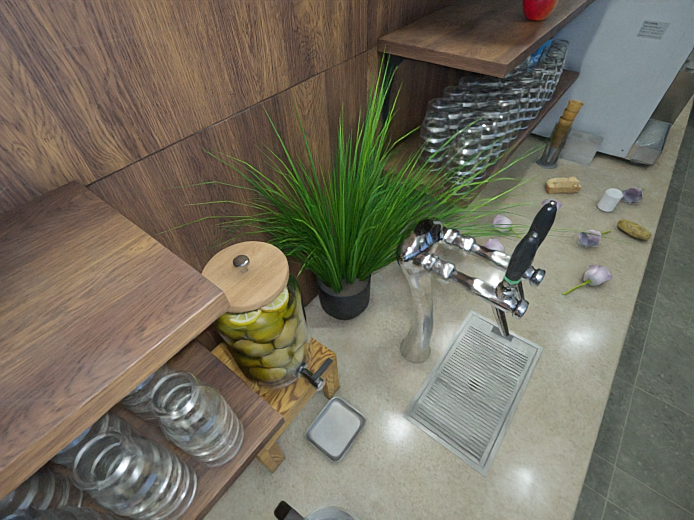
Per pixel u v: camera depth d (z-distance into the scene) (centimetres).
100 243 34.5
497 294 55.8
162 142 48.8
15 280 31.6
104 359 26.0
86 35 37.4
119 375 25.2
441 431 79.6
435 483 72.7
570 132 148.3
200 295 29.8
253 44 53.2
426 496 71.3
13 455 21.8
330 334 97.3
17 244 34.8
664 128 150.8
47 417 23.3
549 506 69.5
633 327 199.2
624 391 175.1
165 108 47.1
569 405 82.5
